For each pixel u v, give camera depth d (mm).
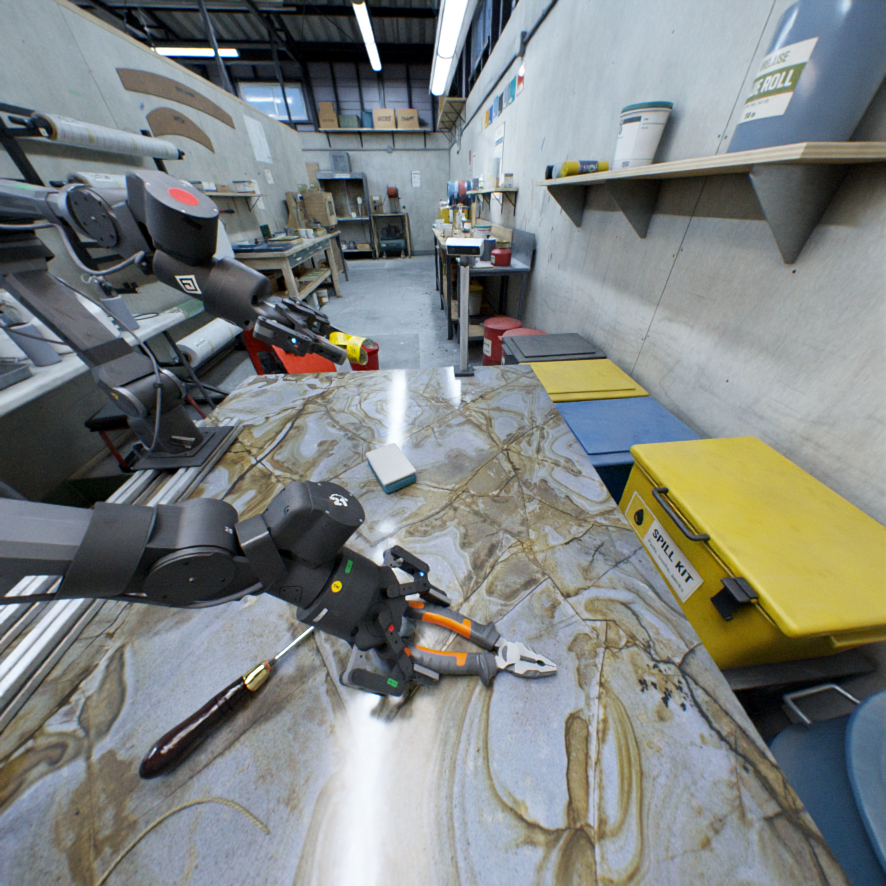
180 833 263
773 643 505
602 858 250
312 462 633
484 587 426
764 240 789
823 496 639
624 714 320
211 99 3103
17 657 341
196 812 272
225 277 353
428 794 278
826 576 505
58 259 1689
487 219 3842
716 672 347
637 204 1131
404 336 3449
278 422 748
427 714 322
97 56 1982
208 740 308
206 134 2989
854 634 495
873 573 508
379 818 268
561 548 472
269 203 4184
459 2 2013
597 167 1330
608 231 1430
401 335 3476
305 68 6100
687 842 256
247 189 3319
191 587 222
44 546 172
